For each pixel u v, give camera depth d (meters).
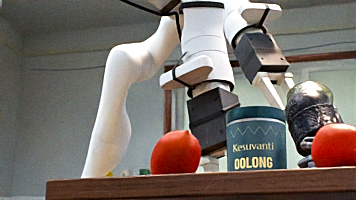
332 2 5.468
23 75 6.006
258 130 0.904
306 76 5.428
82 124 5.753
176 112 5.634
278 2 5.474
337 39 5.431
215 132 1.071
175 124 5.563
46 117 5.847
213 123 1.077
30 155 5.790
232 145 0.917
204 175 0.736
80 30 5.990
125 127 1.751
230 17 1.421
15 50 5.896
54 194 0.770
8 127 5.754
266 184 0.718
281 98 5.475
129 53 1.665
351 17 5.451
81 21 5.847
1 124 5.643
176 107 5.646
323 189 0.703
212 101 1.089
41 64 5.993
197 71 1.071
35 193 5.689
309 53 5.455
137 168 5.539
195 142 0.830
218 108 1.079
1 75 5.695
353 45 5.388
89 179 0.766
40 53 5.989
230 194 0.725
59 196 0.768
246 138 0.904
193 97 1.122
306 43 5.482
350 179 0.700
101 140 1.760
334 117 1.237
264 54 1.355
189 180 0.738
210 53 1.118
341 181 0.701
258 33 1.399
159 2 1.202
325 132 0.758
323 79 5.401
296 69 5.492
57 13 5.697
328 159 0.750
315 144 0.766
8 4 5.541
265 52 1.359
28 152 5.801
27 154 5.799
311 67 5.439
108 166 1.790
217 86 1.103
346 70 5.377
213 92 1.093
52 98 5.881
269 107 0.914
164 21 1.597
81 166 5.656
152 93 5.678
